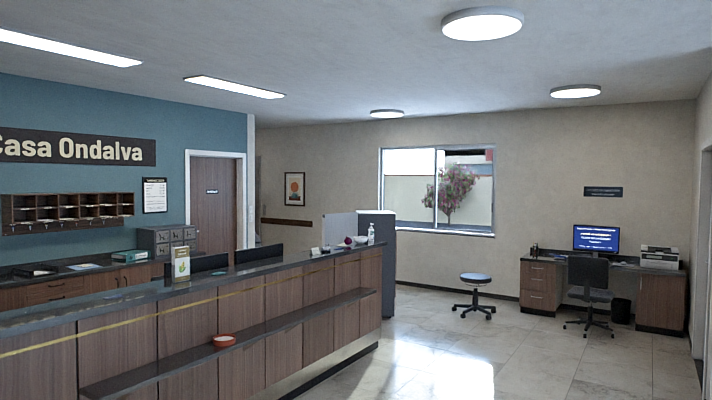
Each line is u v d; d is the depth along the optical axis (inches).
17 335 78.76
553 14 107.13
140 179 221.70
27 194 173.41
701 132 184.61
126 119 214.79
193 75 175.12
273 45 134.38
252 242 285.89
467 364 171.81
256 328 123.42
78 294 180.95
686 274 218.12
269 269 127.97
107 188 208.37
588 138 238.29
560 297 242.51
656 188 223.25
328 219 209.02
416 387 152.47
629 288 230.92
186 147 243.00
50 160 187.52
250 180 282.68
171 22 115.17
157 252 213.82
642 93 202.71
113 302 91.89
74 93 195.13
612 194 233.27
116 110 210.64
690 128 215.21
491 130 264.99
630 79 174.97
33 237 183.96
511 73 166.94
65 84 192.03
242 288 122.28
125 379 91.70
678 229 219.14
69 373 86.11
